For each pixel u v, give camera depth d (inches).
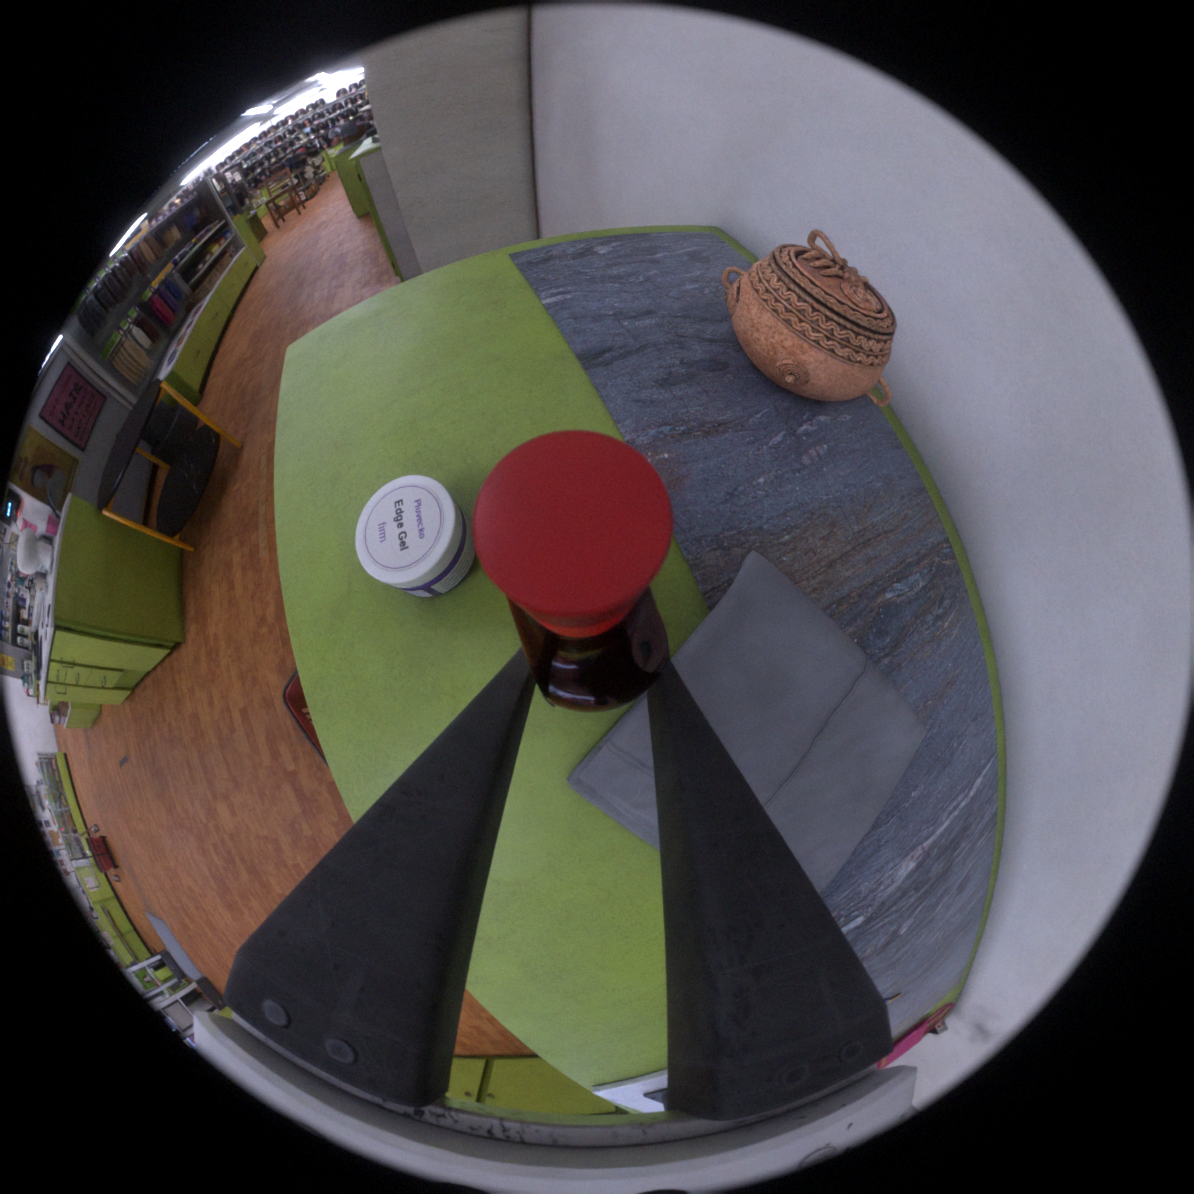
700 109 5.29
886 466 9.45
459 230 27.08
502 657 8.14
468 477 8.80
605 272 10.37
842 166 4.04
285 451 8.84
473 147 15.67
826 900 7.18
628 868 7.42
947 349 6.37
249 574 42.91
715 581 8.54
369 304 10.05
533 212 28.08
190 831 33.01
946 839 7.43
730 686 7.85
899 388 9.32
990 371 5.19
